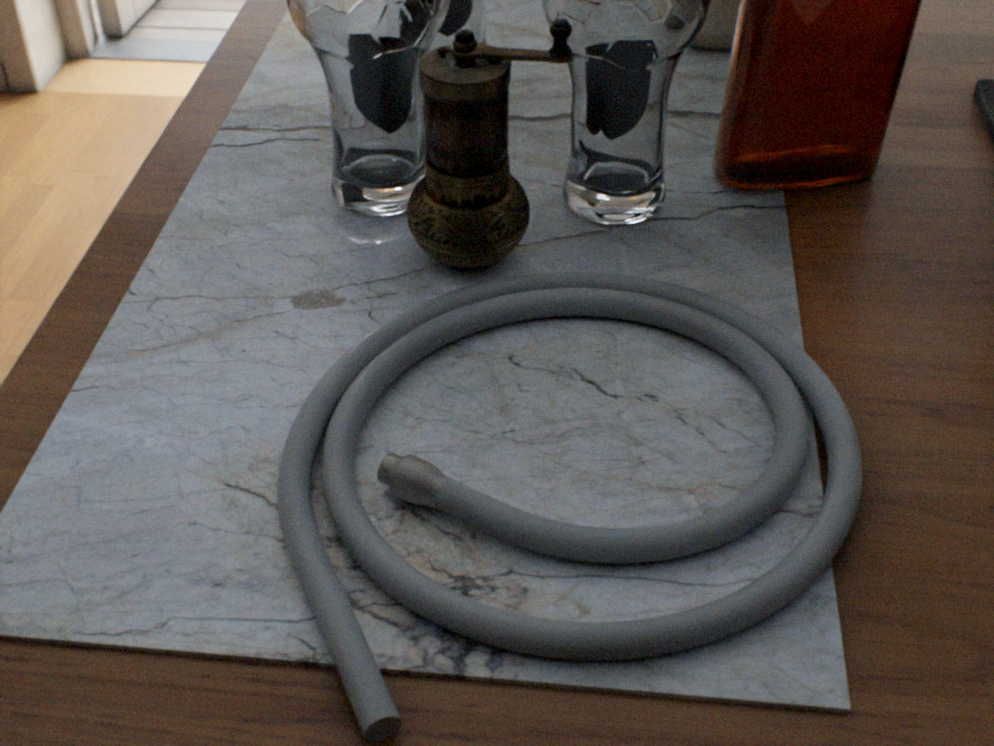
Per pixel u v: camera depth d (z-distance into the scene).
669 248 0.655
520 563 0.489
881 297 0.623
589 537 0.480
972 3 0.892
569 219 0.678
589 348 0.591
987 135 0.746
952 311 0.613
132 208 0.699
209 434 0.549
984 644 0.458
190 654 0.460
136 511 0.514
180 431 0.551
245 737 0.433
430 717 0.438
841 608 0.472
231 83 0.815
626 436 0.544
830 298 0.623
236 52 0.851
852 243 0.660
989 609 0.470
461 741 0.430
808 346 0.594
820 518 0.487
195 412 0.561
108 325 0.612
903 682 0.446
